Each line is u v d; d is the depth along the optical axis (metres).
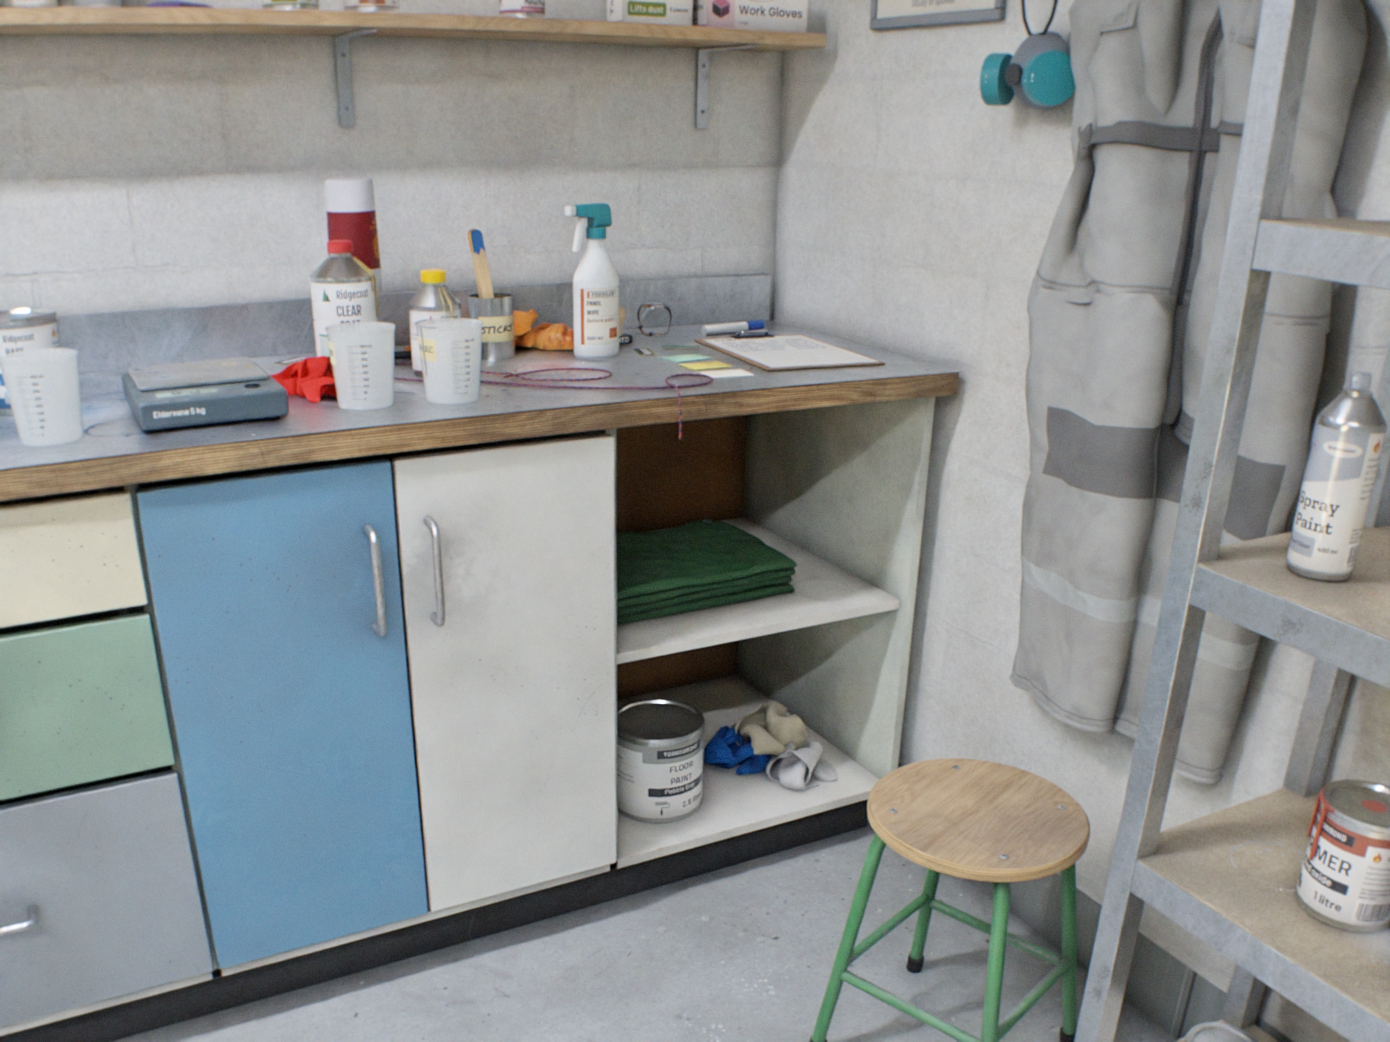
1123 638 1.725
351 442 1.559
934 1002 1.936
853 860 2.307
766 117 2.304
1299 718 1.565
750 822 2.199
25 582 1.442
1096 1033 1.513
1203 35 1.457
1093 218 1.535
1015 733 2.067
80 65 1.743
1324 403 1.447
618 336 2.033
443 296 1.812
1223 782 1.695
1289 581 1.204
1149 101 1.479
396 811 1.814
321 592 1.629
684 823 2.192
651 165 2.234
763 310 2.442
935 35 1.906
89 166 1.803
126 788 1.601
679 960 2.024
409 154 2.024
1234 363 1.161
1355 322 1.389
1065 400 1.699
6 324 1.561
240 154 1.899
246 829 1.708
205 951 1.749
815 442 2.330
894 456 2.124
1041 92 1.639
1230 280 1.143
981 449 2.008
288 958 1.902
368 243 1.872
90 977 1.677
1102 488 1.641
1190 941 1.802
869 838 2.379
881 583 2.229
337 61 1.906
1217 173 1.429
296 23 1.691
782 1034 1.863
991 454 1.989
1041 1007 1.926
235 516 1.535
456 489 1.665
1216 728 1.625
